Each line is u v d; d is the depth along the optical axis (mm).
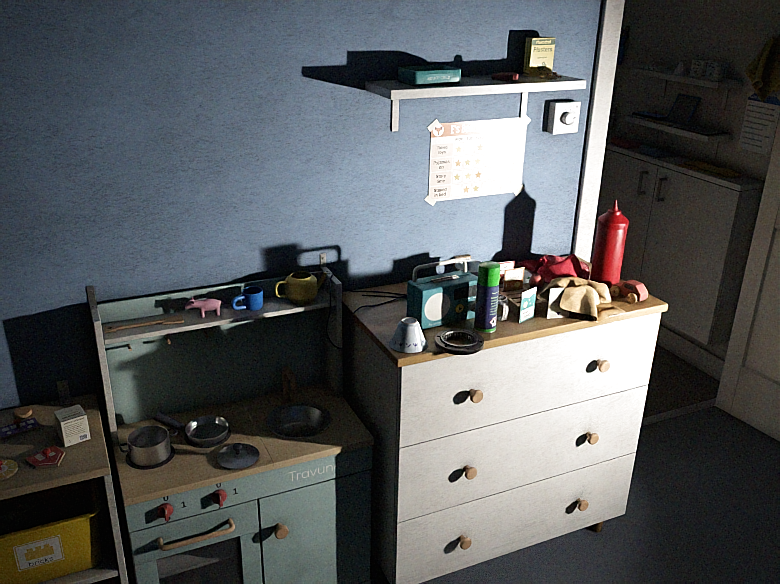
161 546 1658
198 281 1832
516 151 2077
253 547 1808
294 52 1722
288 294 1850
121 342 1781
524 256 2231
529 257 2240
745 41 2804
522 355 1818
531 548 2223
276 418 1911
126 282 1758
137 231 1724
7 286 1650
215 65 1660
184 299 1807
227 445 1790
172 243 1769
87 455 1579
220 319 1775
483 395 1814
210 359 1896
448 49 1879
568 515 2126
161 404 1886
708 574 2140
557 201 2205
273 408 1942
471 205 2083
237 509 1746
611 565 2166
